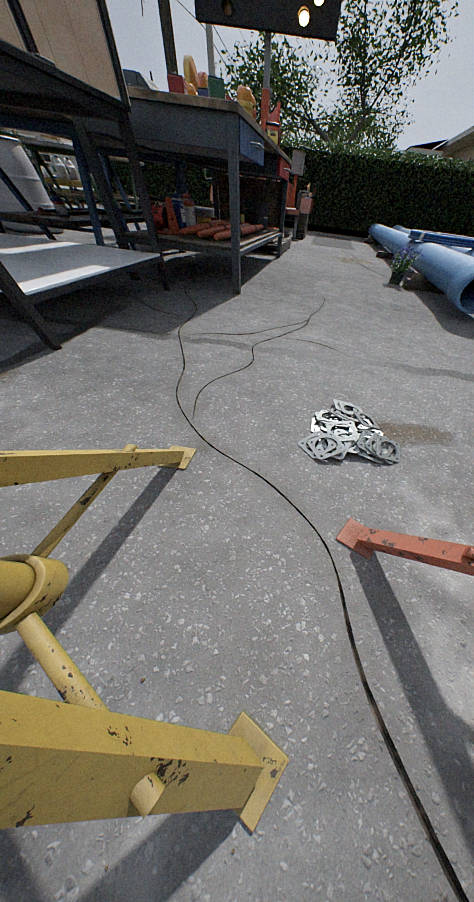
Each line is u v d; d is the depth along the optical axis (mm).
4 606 210
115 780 159
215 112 1001
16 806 126
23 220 1443
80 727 156
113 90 926
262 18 2720
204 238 1566
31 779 129
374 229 5015
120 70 885
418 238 2538
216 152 1255
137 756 167
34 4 798
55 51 867
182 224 1696
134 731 183
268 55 2972
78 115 960
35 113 1110
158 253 1340
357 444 632
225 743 251
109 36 825
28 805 129
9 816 124
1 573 208
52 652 212
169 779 186
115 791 159
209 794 214
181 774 193
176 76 1063
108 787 156
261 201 2197
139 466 395
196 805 206
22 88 842
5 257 988
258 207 2225
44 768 133
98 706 194
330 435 656
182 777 194
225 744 249
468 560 317
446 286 1722
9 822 125
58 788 138
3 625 213
